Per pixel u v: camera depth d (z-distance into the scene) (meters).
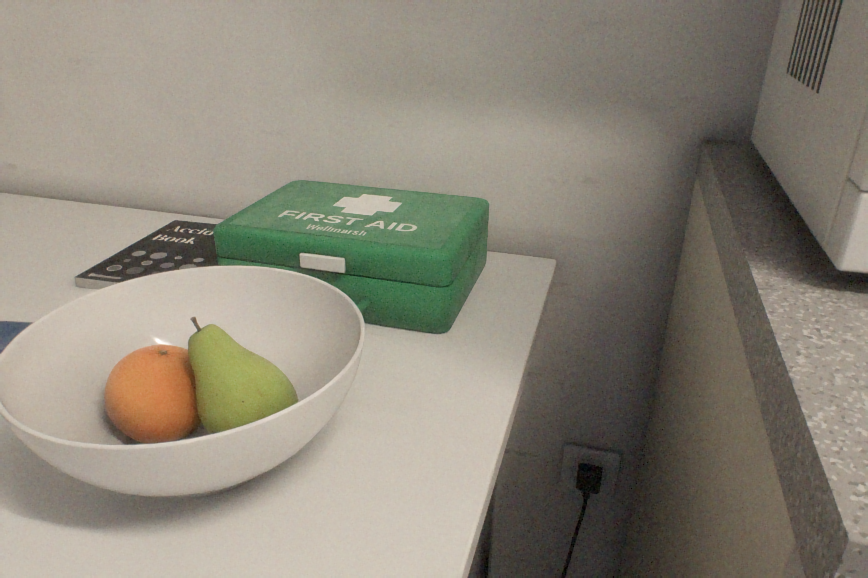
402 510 0.455
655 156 0.781
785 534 0.281
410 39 0.804
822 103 0.451
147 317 0.563
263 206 0.763
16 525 0.439
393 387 0.591
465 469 0.494
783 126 0.552
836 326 0.350
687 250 0.753
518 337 0.675
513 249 0.882
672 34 0.722
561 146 0.807
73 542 0.426
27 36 0.956
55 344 0.499
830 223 0.403
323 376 0.533
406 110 0.843
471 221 0.729
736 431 0.395
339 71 0.846
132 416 0.468
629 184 0.803
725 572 0.375
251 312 0.587
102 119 0.980
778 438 0.310
